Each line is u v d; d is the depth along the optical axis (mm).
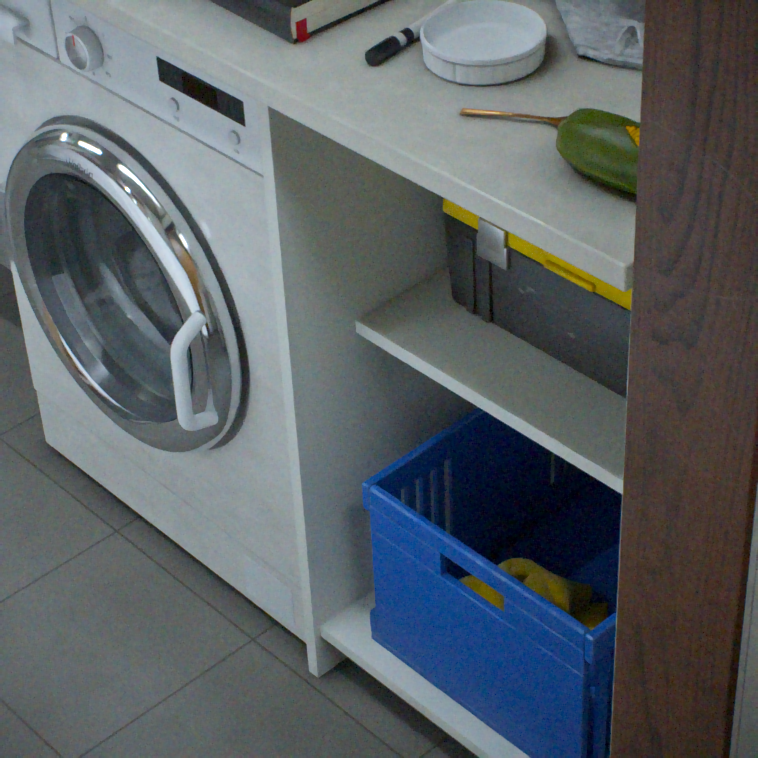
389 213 2153
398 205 2158
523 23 1907
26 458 2840
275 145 1978
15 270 2643
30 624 2562
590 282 1994
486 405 2068
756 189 1350
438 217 2217
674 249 1443
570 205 1667
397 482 2257
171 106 2110
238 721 2404
